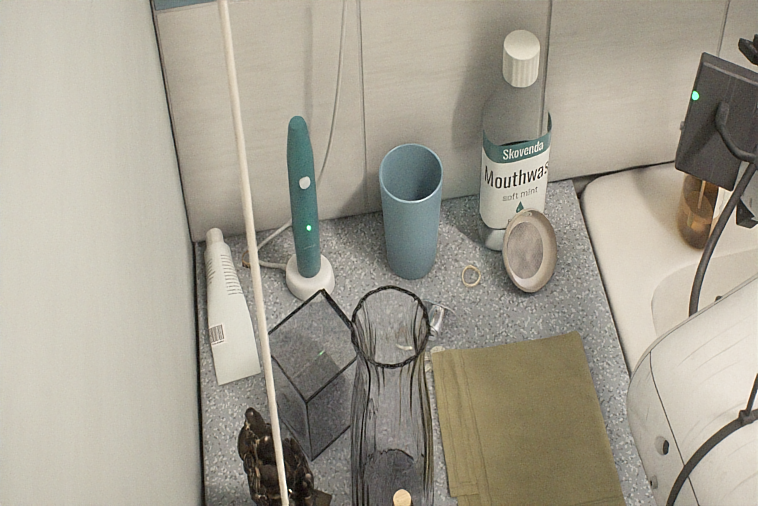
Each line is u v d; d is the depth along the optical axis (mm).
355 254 1214
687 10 1144
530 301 1172
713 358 614
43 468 445
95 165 645
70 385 514
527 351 1131
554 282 1185
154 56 1032
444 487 1054
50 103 531
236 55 1087
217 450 1083
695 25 1157
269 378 346
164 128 1061
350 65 1117
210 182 1179
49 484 452
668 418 618
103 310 624
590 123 1216
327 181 1205
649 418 635
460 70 1143
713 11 1150
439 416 1094
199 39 1069
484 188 1164
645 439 639
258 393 1119
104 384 603
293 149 1066
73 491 497
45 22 537
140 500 688
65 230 538
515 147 1117
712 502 574
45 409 459
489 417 1089
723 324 623
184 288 1104
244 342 1147
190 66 1086
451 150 1207
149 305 825
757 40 895
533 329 1152
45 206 498
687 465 595
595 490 1044
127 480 647
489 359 1126
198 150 1150
